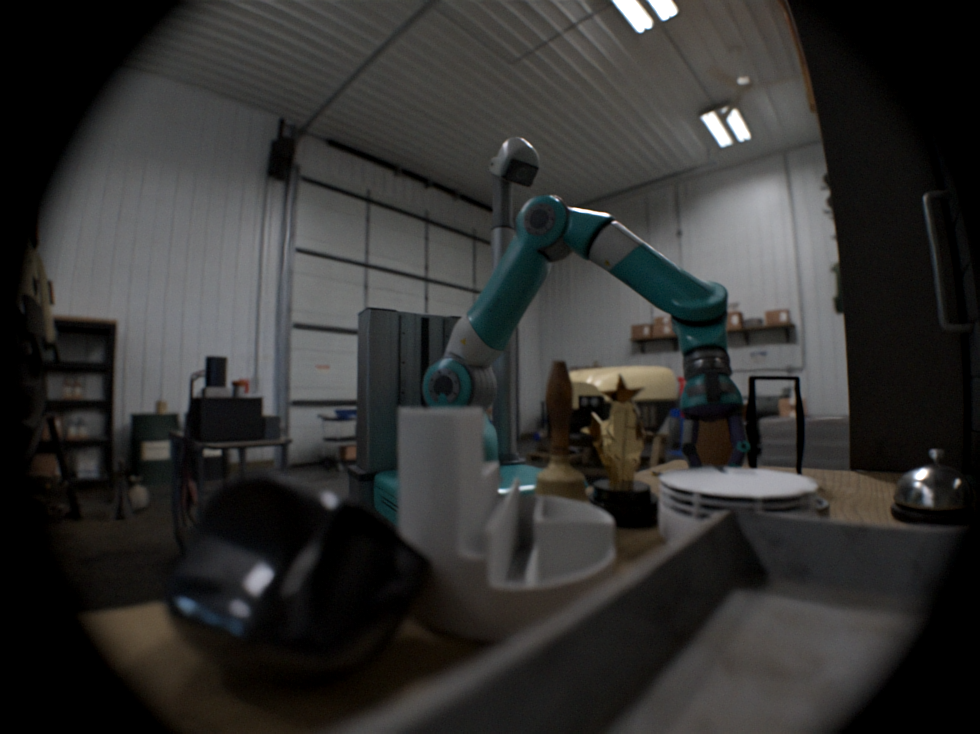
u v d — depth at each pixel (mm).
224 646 146
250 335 6227
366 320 836
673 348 9021
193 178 5657
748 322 7691
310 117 6239
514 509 319
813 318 7253
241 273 6166
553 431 398
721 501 304
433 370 699
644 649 181
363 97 6266
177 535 2541
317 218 7002
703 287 564
